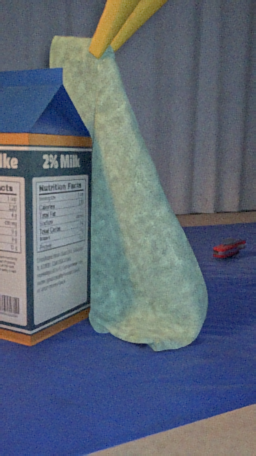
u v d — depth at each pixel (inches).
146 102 49.61
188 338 17.43
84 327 19.01
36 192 16.37
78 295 19.29
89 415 12.73
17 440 11.56
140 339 17.10
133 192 17.09
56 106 18.01
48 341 17.54
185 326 17.65
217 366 15.83
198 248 35.17
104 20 16.24
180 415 12.84
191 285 17.56
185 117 52.29
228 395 13.96
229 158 56.77
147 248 17.40
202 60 53.31
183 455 11.20
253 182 59.99
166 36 50.08
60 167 17.37
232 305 22.21
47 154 16.67
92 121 18.48
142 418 12.65
